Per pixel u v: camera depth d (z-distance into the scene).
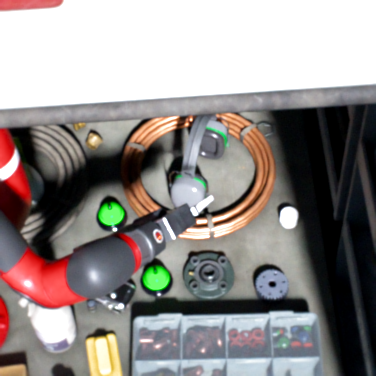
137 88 0.504
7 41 0.468
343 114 2.262
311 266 2.230
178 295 2.197
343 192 2.080
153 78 0.498
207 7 0.458
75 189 2.304
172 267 2.238
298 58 0.493
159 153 2.421
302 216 2.306
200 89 0.508
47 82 0.496
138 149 2.393
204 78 0.501
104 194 2.356
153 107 0.510
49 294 1.691
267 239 2.273
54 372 2.099
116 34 0.469
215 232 2.256
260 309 2.171
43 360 2.115
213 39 0.477
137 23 0.464
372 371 1.872
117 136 2.455
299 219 2.302
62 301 1.693
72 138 2.391
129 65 0.489
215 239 2.277
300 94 0.511
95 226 2.306
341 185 2.057
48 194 2.361
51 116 0.510
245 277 2.218
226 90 0.511
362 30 0.478
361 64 0.500
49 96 0.505
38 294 1.701
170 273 2.220
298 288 2.199
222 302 2.184
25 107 0.511
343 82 0.511
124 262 1.666
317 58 0.494
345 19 0.471
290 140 2.434
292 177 2.370
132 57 0.484
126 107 0.509
